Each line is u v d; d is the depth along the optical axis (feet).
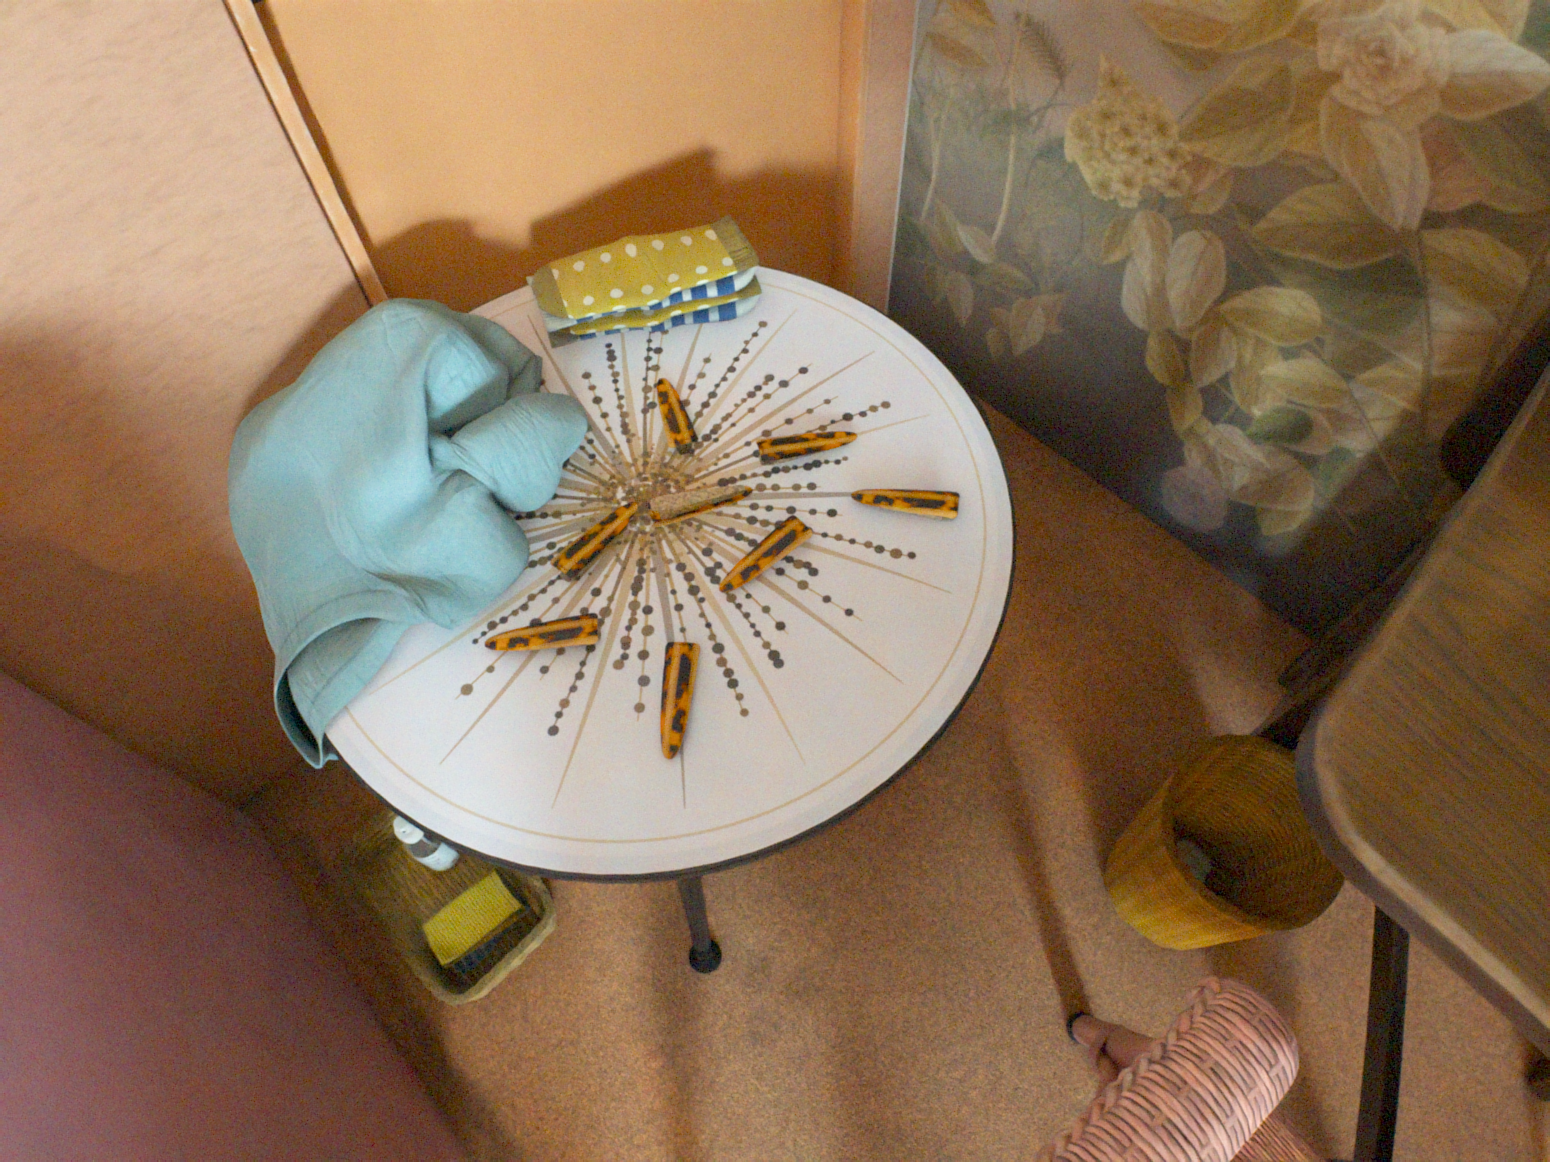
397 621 2.014
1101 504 4.188
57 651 2.439
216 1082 1.826
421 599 2.018
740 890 3.325
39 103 1.587
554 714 2.026
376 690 2.064
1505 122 2.065
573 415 2.251
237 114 1.911
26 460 2.042
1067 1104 2.924
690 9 2.723
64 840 1.969
